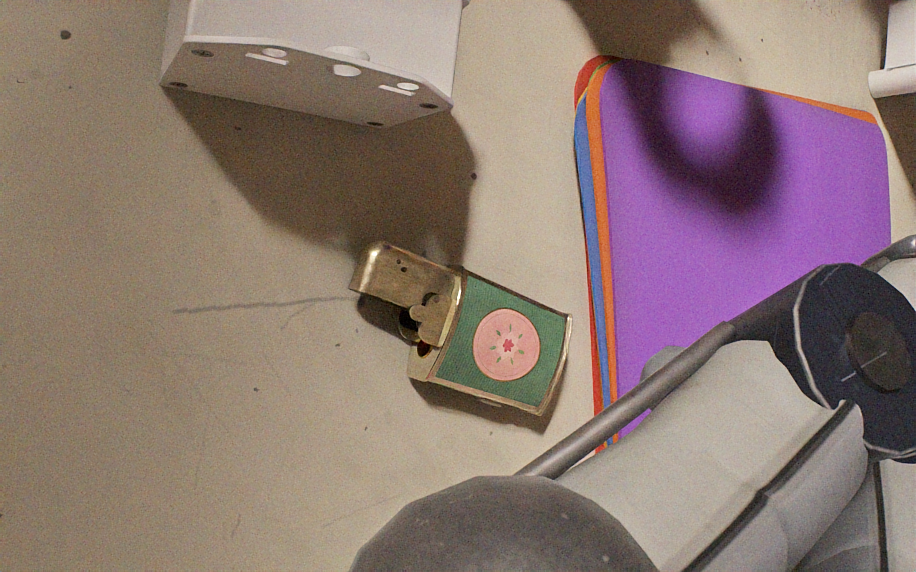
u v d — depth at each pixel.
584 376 0.205
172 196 0.127
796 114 0.279
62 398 0.115
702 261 0.229
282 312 0.143
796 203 0.279
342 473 0.153
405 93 0.122
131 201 0.122
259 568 0.140
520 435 0.189
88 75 0.115
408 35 0.120
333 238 0.150
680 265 0.221
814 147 0.293
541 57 0.188
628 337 0.204
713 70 0.248
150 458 0.126
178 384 0.129
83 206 0.116
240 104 0.135
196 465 0.132
